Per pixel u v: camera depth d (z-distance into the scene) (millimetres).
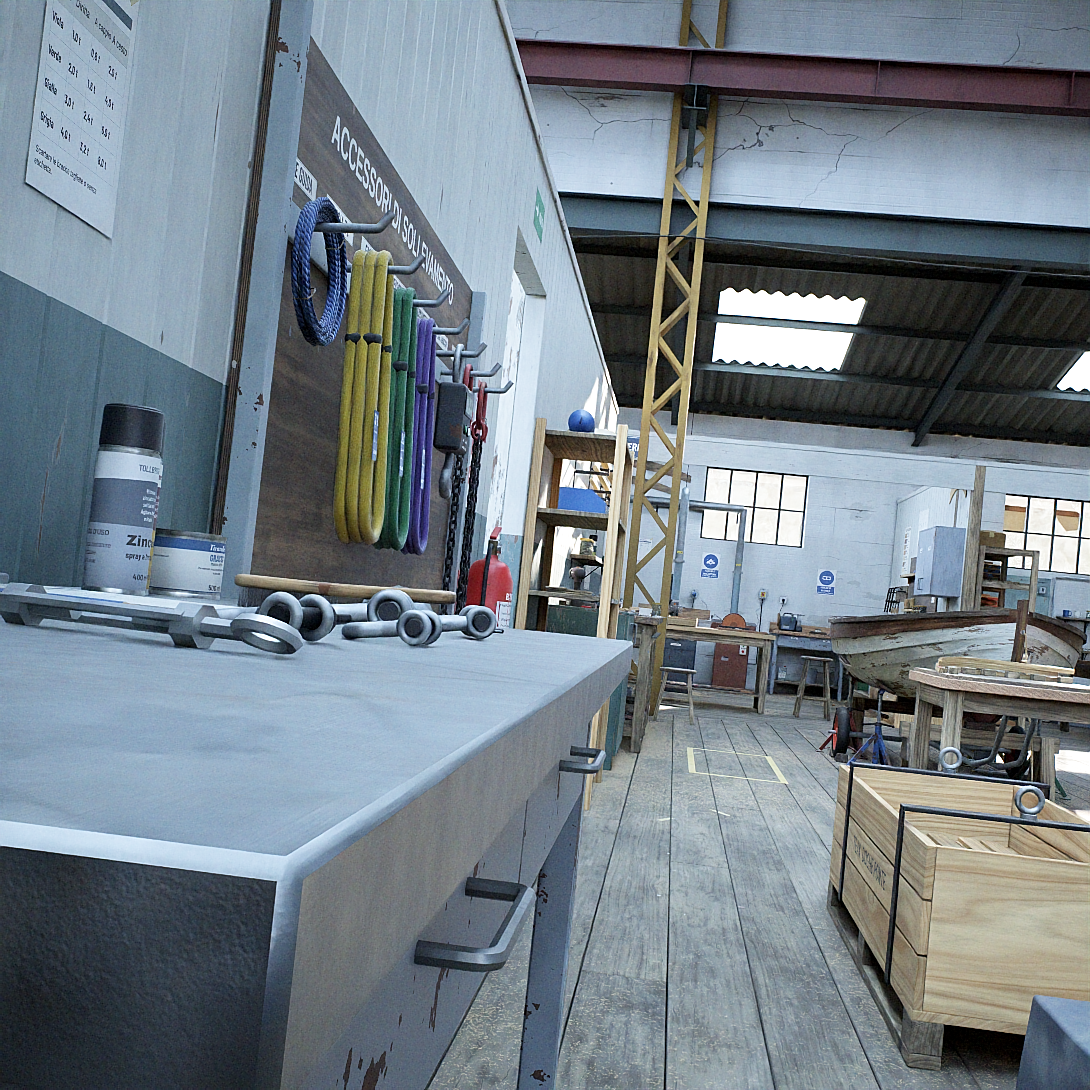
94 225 1526
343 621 813
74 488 1544
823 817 6387
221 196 1913
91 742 286
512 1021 2839
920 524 15749
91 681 421
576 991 3108
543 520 6550
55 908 191
